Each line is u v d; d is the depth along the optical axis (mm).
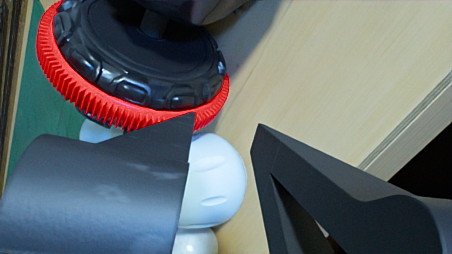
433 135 254
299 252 94
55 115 540
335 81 212
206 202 238
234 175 246
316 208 84
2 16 665
